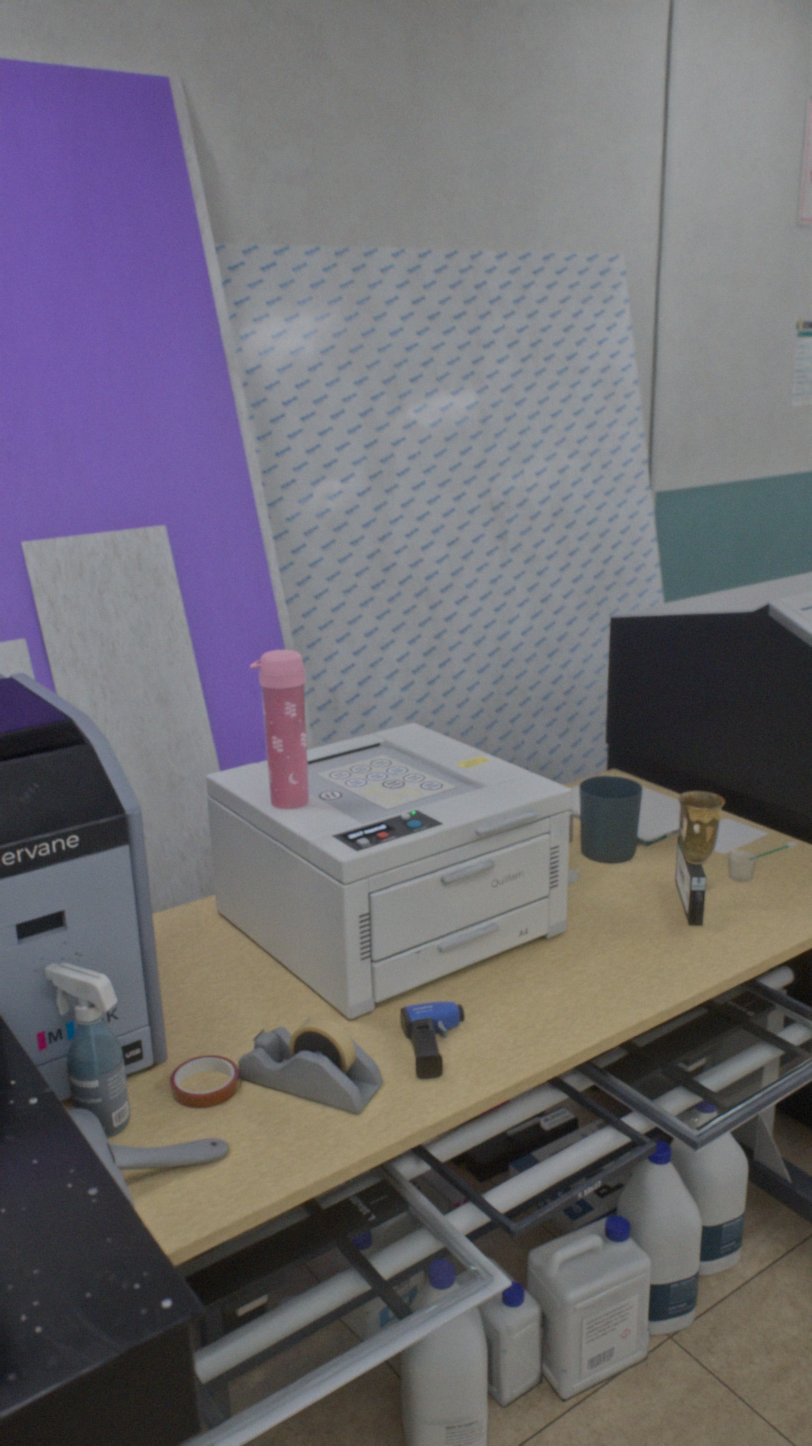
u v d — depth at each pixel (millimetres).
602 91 3421
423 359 3212
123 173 2602
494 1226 2104
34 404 2475
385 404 3147
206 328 2703
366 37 2945
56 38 2526
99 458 2551
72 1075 1474
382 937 1732
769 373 4177
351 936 1701
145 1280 1036
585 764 3624
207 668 2678
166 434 2640
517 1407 1984
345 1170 1445
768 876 2177
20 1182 1160
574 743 3594
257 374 2926
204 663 2674
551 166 3383
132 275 2606
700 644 2483
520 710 3465
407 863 1734
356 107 2978
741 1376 2032
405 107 3059
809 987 2156
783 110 3878
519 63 3230
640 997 1793
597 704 3642
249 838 1899
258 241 2916
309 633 3044
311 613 3045
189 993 1834
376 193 3074
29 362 2472
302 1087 1566
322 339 3028
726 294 3944
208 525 2690
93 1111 1482
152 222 2636
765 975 2131
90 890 1504
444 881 1766
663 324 3787
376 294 3116
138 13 2611
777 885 2141
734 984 1855
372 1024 1740
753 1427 1938
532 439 3446
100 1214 1115
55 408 2500
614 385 3625
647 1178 2080
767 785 2414
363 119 2998
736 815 2506
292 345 2979
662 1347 2094
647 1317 2033
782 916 2029
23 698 1788
